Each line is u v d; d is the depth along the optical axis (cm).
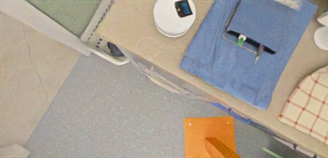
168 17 36.7
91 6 104.2
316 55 41.7
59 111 126.3
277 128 39.5
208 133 126.8
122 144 125.2
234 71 38.0
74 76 129.5
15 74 128.3
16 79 127.9
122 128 126.4
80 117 126.3
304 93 40.2
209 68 37.9
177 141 126.6
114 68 131.1
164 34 40.7
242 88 37.6
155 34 41.0
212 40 39.7
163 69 40.6
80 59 131.0
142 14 41.5
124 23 41.1
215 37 39.4
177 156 125.5
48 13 77.3
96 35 118.4
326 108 40.2
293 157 128.0
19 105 125.9
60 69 129.7
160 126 127.4
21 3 62.2
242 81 37.8
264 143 128.5
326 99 40.4
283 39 39.4
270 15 36.4
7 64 128.9
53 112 126.1
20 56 129.8
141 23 41.2
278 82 40.7
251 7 36.6
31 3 67.4
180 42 41.0
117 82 130.0
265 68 38.4
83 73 129.9
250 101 37.5
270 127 39.6
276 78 38.9
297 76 41.0
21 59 129.6
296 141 39.4
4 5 57.3
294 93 39.8
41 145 123.3
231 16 40.0
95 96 128.3
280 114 39.7
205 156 124.9
